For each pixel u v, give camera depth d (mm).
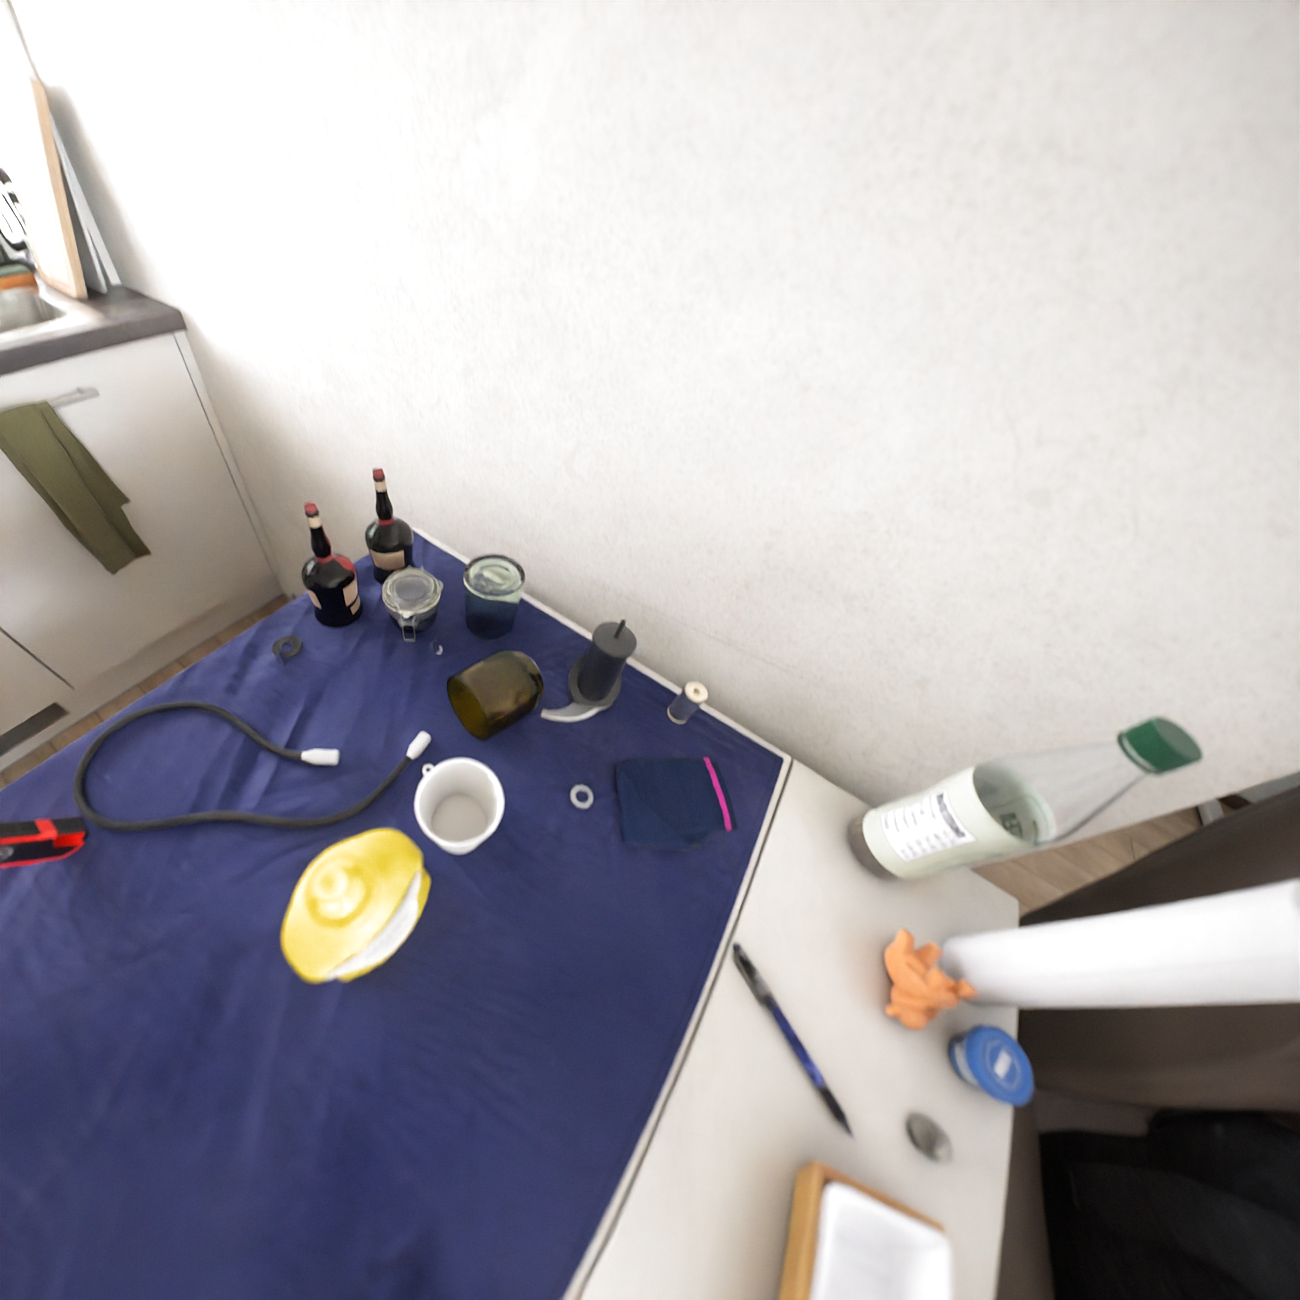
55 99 664
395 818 413
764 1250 250
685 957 359
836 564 376
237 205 562
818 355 300
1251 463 195
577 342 404
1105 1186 344
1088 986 262
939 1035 331
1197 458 209
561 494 524
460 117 344
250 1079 287
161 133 564
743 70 236
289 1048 301
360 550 954
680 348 354
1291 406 175
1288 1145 262
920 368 270
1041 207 198
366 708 485
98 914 338
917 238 236
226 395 919
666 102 266
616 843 416
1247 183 151
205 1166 256
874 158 227
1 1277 208
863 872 415
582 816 430
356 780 433
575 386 431
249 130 476
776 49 222
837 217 252
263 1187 253
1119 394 218
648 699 525
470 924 363
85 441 832
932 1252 223
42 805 385
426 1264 238
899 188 228
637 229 321
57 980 308
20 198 798
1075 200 189
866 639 397
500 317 436
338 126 411
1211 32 136
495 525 631
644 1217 259
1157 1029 324
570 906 378
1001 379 248
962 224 221
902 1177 274
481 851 401
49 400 754
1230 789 271
